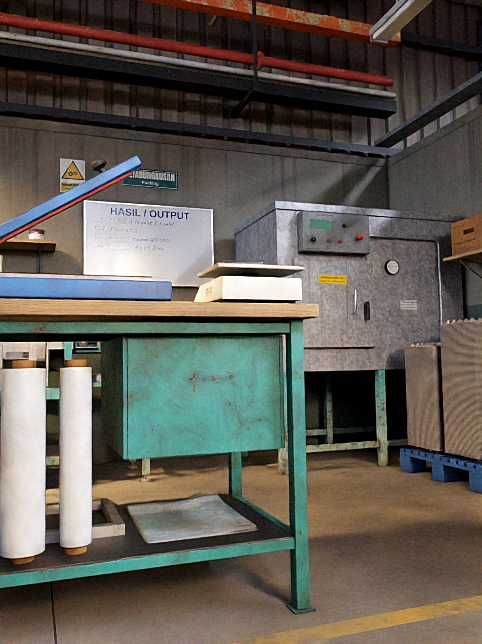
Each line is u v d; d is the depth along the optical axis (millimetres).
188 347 1631
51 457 3294
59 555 1525
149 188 4391
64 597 1772
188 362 1628
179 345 1623
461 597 1719
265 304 1624
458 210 4251
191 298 4440
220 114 4889
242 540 1624
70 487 1528
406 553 2116
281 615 1619
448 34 5775
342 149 5104
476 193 4079
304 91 4701
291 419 1679
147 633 1526
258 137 4847
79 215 4208
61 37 4514
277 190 4739
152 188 4399
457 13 5793
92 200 4246
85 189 1543
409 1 3216
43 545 1494
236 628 1545
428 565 1989
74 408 1543
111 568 1484
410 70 5559
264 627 1548
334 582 1852
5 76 4372
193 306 1556
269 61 4644
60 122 4204
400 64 5561
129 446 1559
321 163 4889
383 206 5061
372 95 4956
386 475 3537
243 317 1634
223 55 4522
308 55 5238
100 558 1495
